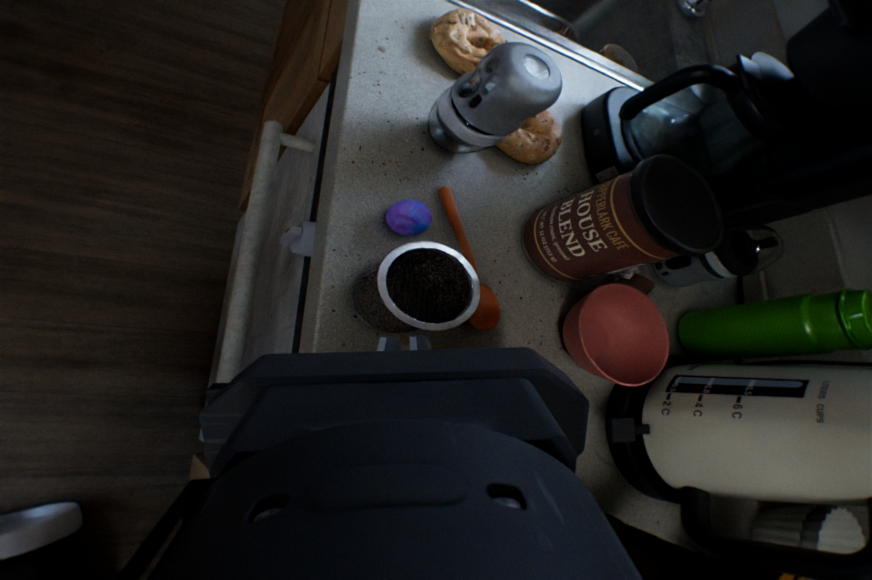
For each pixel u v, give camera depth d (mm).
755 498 401
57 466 935
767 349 488
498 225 468
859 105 407
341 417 127
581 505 84
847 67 380
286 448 88
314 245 401
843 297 436
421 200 430
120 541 953
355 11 458
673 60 762
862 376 355
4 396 923
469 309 351
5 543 726
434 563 57
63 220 1052
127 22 1235
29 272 997
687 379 448
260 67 1397
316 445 86
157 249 1135
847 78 386
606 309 489
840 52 378
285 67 985
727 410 396
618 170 529
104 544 938
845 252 637
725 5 840
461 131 404
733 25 819
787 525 509
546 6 912
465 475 77
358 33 445
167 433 1047
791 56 414
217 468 112
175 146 1218
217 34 1355
